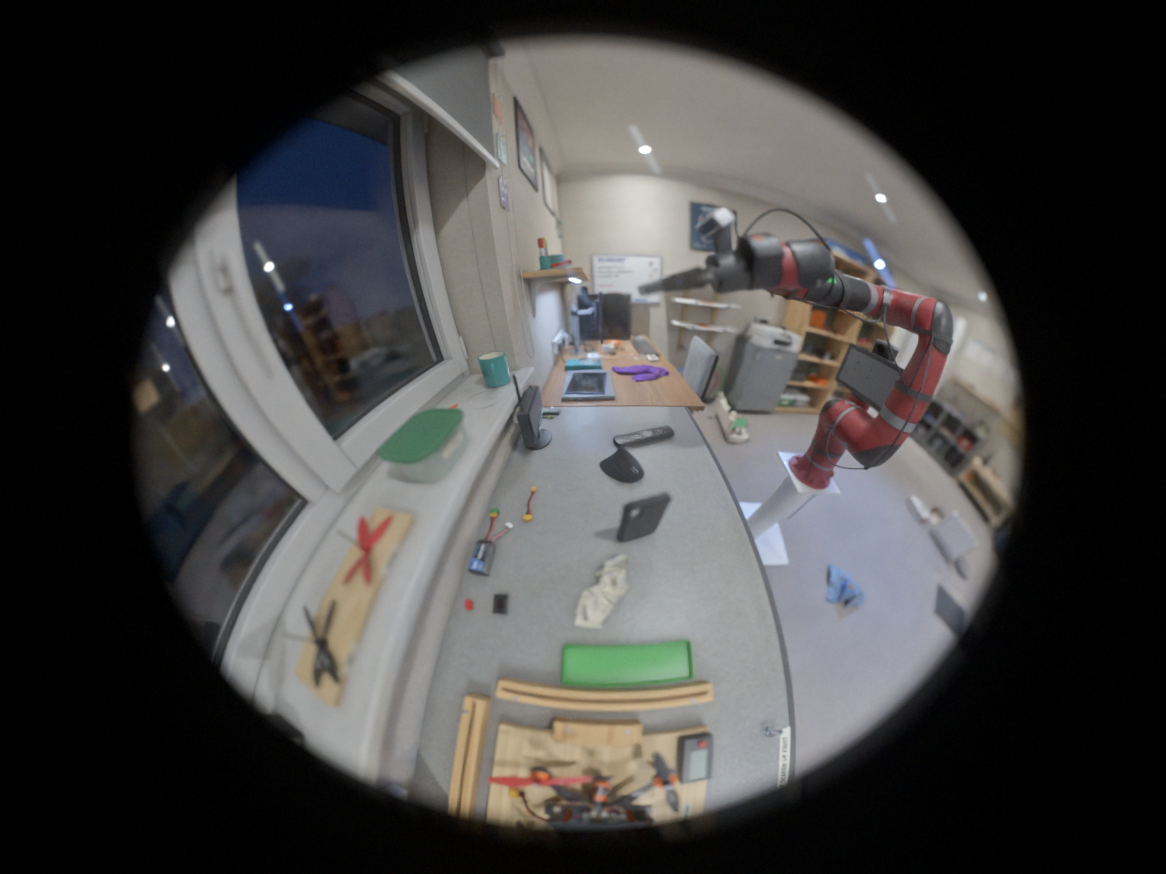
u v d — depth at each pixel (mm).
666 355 2072
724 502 463
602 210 1219
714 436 1774
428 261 403
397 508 283
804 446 1548
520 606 315
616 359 1359
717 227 201
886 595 395
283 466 174
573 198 1156
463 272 498
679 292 1643
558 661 233
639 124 407
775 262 195
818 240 874
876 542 681
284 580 127
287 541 158
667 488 518
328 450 243
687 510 461
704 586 316
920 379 165
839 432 433
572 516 475
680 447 636
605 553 398
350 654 95
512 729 120
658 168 866
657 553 387
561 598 328
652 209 1169
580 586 346
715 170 741
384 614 152
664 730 115
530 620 293
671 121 341
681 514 454
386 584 184
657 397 930
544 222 889
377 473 347
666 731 110
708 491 496
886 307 196
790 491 713
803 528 962
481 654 235
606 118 379
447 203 348
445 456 330
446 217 378
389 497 300
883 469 1116
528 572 371
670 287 269
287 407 173
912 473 944
